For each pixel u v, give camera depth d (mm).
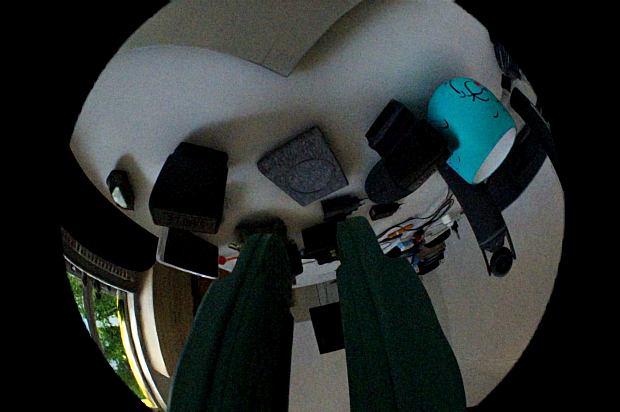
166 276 1319
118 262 133
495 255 138
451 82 76
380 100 133
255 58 70
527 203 463
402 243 700
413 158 115
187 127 108
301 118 141
